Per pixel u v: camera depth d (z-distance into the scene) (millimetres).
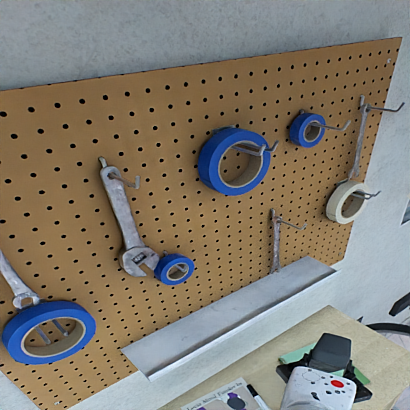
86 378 689
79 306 551
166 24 434
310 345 1131
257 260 805
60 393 669
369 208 1041
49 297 532
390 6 634
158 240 595
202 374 1018
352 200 905
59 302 531
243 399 997
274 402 989
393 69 702
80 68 407
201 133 524
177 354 688
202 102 496
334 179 802
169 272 656
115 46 415
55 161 426
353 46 604
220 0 455
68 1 367
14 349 503
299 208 786
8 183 409
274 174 672
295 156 678
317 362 684
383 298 1654
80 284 552
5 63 365
